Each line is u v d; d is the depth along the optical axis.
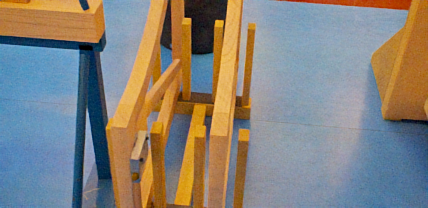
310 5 2.415
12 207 1.393
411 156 1.617
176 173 1.518
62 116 1.704
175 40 1.691
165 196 1.317
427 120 1.729
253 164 1.561
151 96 1.253
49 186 1.458
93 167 1.513
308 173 1.540
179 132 1.664
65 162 1.536
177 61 1.690
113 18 2.242
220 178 1.043
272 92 1.857
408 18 1.571
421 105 1.693
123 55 2.011
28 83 1.841
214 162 1.016
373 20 2.322
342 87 1.899
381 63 1.879
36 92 1.802
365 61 2.046
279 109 1.780
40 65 1.934
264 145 1.630
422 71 1.613
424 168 1.576
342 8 2.403
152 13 1.261
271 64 2.002
